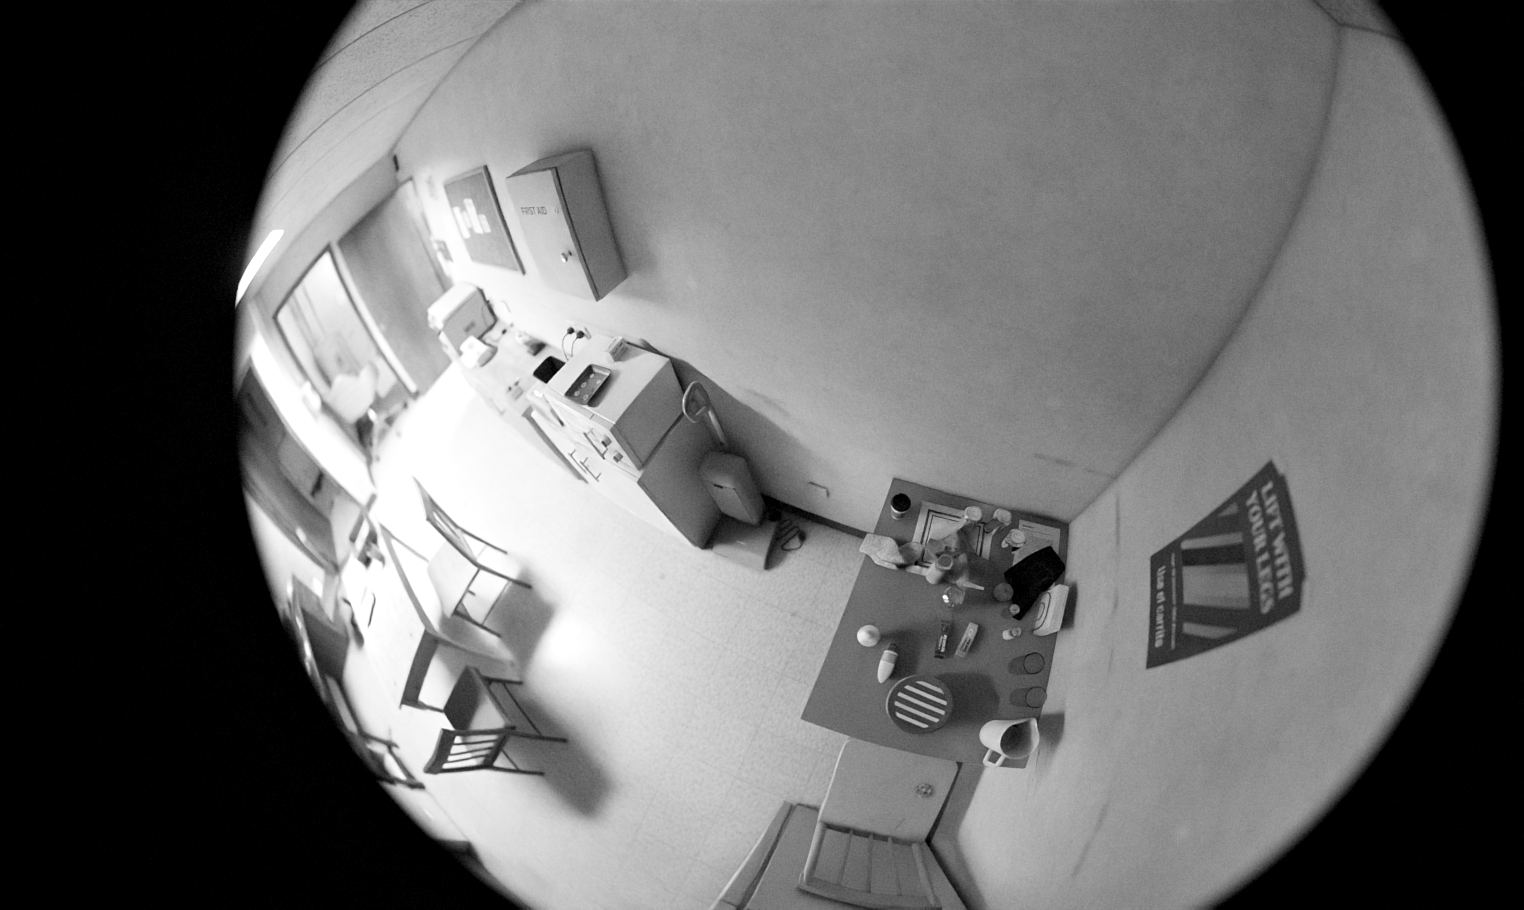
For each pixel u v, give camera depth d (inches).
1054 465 42.80
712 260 38.27
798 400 50.32
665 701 49.35
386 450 68.56
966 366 37.18
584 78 25.32
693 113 26.81
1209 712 11.43
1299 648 7.62
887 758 35.89
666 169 31.66
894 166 26.13
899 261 31.76
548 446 65.84
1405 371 5.30
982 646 38.92
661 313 47.63
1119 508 37.55
